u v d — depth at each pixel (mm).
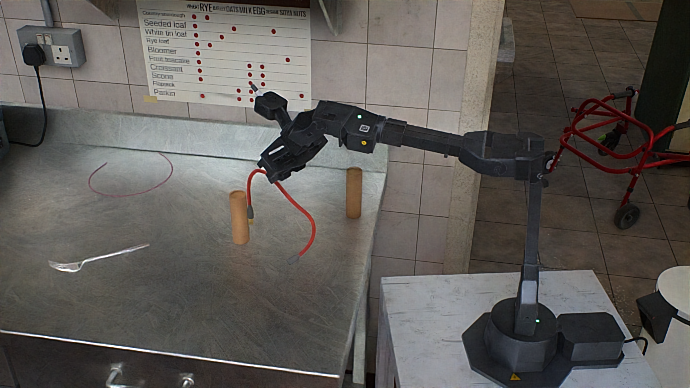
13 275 1359
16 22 1714
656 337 2076
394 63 1607
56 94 1806
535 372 1274
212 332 1231
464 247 1830
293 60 1642
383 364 1609
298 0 1563
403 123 1153
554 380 1258
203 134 1743
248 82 1692
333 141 1691
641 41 5236
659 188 3412
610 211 3229
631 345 1350
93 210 1558
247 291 1328
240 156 1759
